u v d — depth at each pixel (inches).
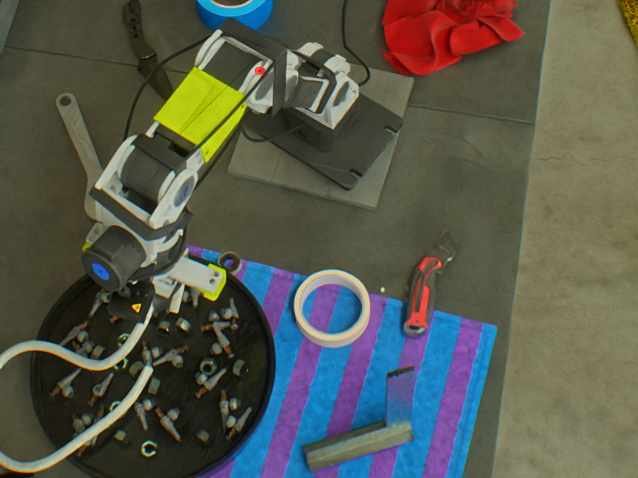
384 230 77.93
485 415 72.32
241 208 79.11
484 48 83.59
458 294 75.77
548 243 114.18
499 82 82.34
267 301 76.00
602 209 115.45
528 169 79.36
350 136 80.03
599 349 109.41
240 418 71.64
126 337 74.33
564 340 109.94
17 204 80.03
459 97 81.98
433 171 79.62
